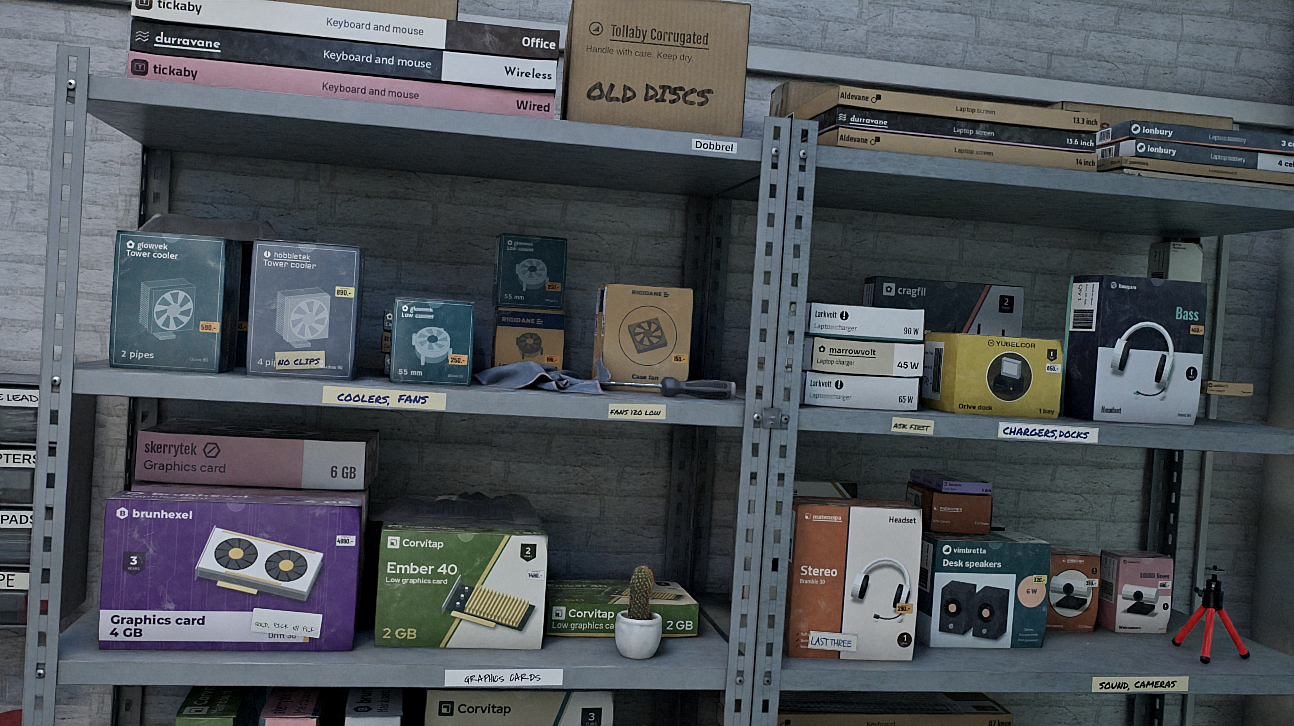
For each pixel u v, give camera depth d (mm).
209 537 1438
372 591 1808
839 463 2005
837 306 1584
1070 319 1731
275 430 1669
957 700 1927
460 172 1813
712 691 1980
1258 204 1631
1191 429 1627
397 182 1855
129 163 1783
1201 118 1861
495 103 1478
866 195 1770
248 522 1447
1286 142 1700
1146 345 1684
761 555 1523
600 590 1701
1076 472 2086
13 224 1757
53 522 1362
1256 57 2119
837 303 1994
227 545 1443
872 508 1593
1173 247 1956
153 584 1427
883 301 1821
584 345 1919
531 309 1762
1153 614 1865
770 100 1960
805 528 1581
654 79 1531
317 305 1451
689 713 1960
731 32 1540
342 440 1596
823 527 1584
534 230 1897
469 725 1607
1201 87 2101
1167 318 1692
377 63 1448
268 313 1442
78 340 1779
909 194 1726
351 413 1856
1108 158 1674
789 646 1584
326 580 1469
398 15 1448
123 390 1373
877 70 1968
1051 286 2064
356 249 1459
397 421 1869
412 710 1891
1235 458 2142
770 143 1499
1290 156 1713
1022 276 2053
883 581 1598
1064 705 2099
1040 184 1571
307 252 1447
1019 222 2001
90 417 1760
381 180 1851
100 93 1356
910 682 1564
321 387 1413
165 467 1554
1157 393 1693
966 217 1978
